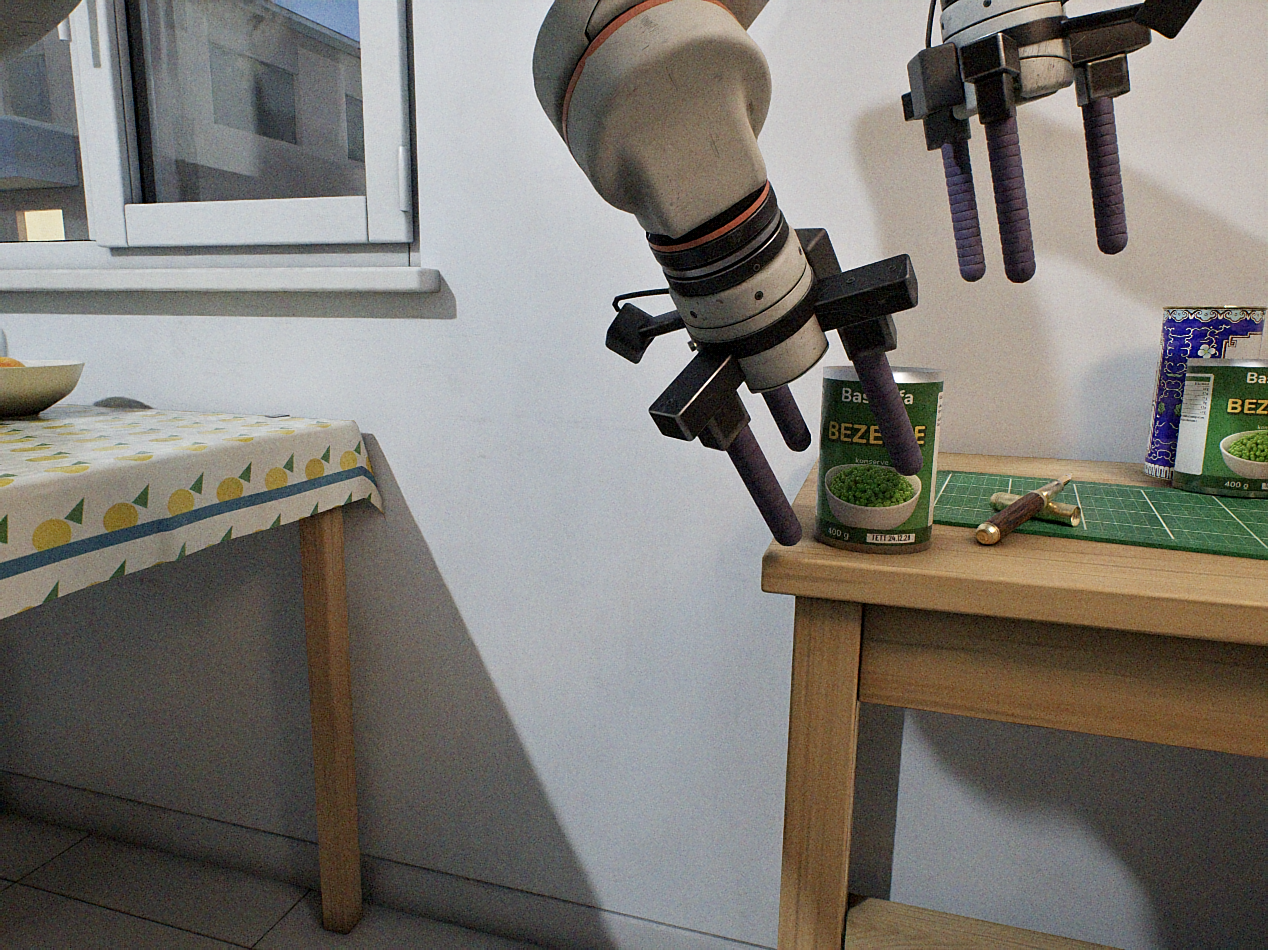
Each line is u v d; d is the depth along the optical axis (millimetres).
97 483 754
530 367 1057
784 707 1033
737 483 1002
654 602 1061
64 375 1094
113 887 1304
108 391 1272
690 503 1024
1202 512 614
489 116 1017
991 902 997
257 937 1203
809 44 896
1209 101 799
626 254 995
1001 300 883
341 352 1137
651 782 1107
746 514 1005
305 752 1277
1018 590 457
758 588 1017
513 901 1193
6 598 672
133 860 1369
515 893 1195
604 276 1008
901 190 894
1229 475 667
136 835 1404
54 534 716
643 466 1034
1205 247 820
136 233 1246
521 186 1020
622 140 333
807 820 528
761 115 358
